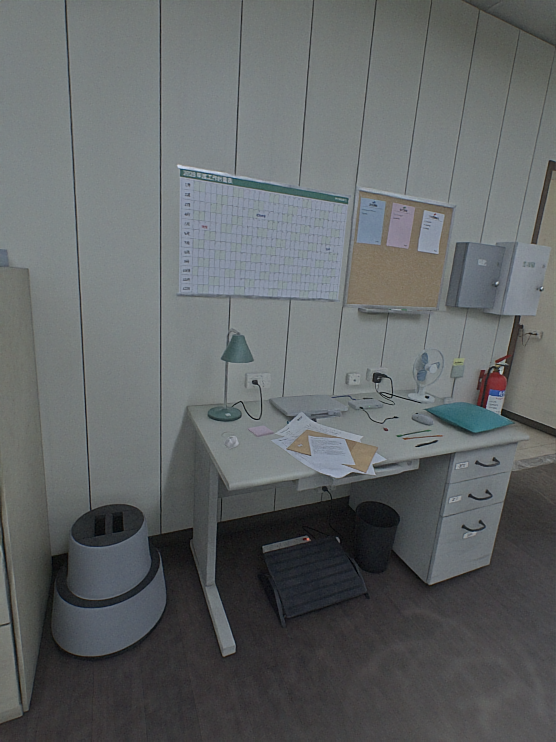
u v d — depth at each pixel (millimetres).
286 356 1924
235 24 1478
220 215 1627
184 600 1611
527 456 3255
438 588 1775
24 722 1152
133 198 1483
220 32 1465
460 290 2168
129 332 1597
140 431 1717
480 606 1692
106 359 1586
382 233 1959
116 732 1144
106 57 1344
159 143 1473
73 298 1484
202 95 1492
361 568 1854
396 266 2044
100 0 1301
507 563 1969
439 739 1187
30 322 1402
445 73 1894
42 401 1529
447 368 2404
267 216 1709
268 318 1833
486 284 2237
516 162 2219
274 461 1313
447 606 1679
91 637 1327
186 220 1577
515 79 2073
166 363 1690
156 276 1586
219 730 1168
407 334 2205
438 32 1826
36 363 1488
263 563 1847
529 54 2070
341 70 1685
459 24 1860
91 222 1447
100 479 1698
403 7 1728
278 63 1575
